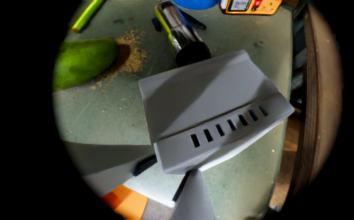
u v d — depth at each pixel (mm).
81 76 151
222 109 53
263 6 242
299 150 232
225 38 233
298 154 230
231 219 133
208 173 152
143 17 237
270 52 231
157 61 203
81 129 155
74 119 159
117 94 178
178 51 163
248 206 140
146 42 215
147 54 206
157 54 208
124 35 217
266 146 170
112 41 177
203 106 54
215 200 141
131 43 212
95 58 155
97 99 173
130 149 57
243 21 255
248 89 59
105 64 168
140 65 198
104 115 166
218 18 251
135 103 176
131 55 203
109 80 185
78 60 143
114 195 717
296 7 274
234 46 228
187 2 242
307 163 137
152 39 218
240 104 54
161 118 51
